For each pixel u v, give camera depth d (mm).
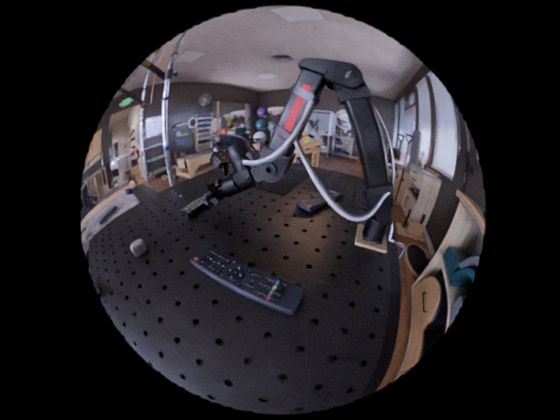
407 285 903
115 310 99
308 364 129
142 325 119
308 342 161
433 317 370
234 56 2135
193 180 706
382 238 328
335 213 471
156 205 474
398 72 1592
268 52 2114
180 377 66
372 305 204
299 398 75
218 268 249
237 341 157
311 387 93
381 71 1976
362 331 165
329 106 5234
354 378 92
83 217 564
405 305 746
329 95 4987
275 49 1971
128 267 214
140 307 149
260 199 534
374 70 2085
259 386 94
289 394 83
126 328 85
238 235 366
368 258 305
